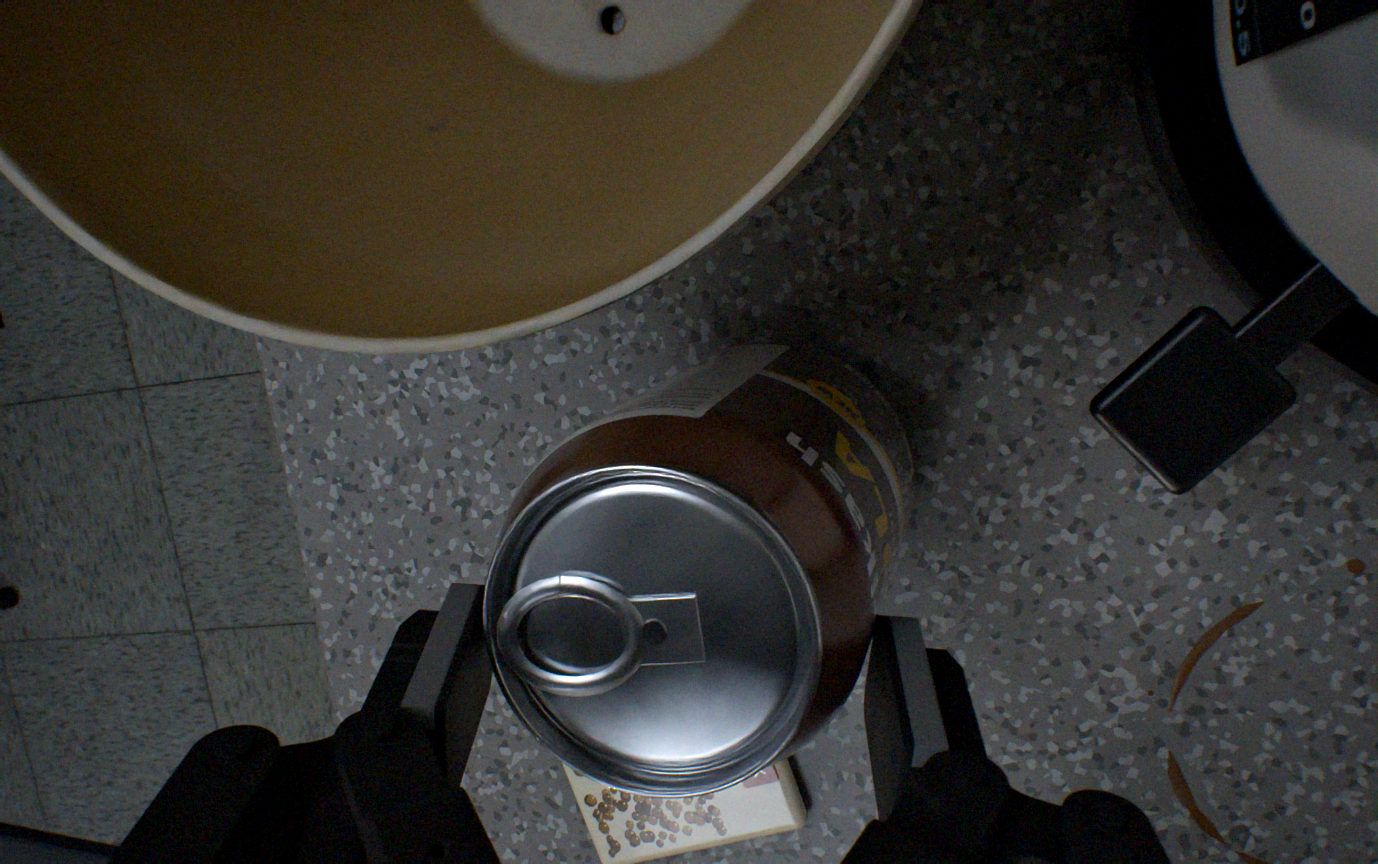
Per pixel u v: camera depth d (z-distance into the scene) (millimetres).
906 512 253
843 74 206
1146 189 260
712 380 221
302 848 166
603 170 256
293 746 172
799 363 250
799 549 182
